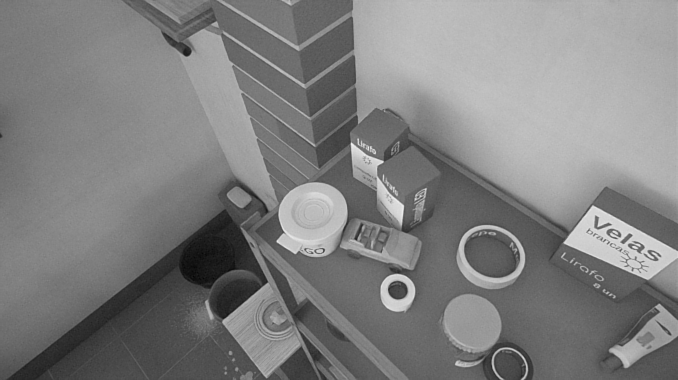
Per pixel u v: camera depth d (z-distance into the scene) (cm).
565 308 57.2
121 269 188.5
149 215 182.2
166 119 160.6
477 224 65.2
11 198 135.3
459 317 47.9
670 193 48.6
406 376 53.7
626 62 43.1
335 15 65.7
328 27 66.9
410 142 75.2
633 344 51.7
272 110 86.7
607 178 53.5
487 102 59.9
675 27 38.2
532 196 65.3
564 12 44.5
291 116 81.7
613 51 43.4
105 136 146.5
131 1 82.9
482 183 69.3
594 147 52.0
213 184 200.4
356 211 67.9
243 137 155.7
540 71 50.8
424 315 57.9
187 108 164.7
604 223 49.3
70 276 170.1
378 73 73.8
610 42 43.0
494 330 46.8
